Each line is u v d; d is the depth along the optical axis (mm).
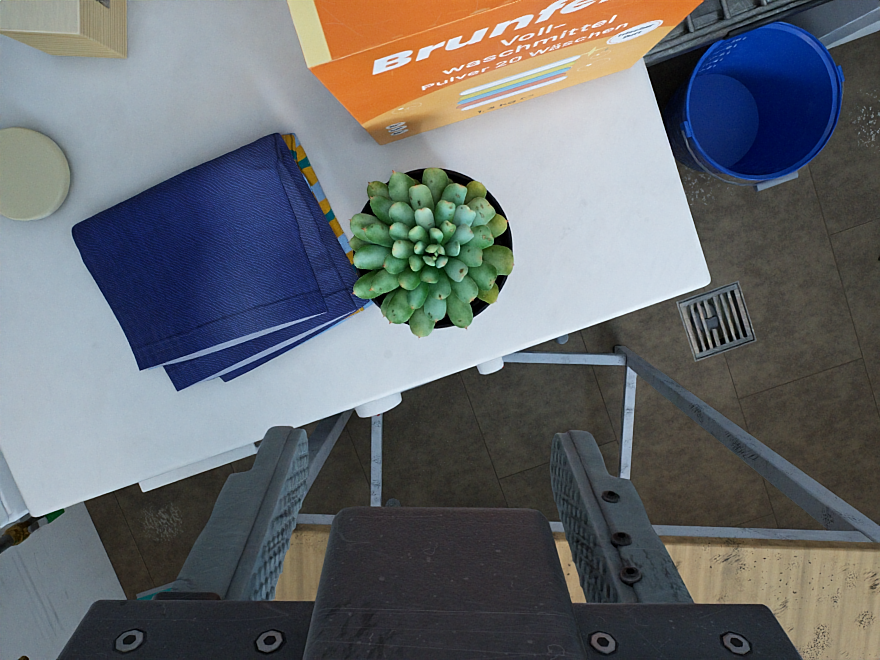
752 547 557
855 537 580
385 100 357
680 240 513
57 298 528
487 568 83
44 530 1458
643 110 500
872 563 556
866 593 560
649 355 1537
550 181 509
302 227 499
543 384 1550
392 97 355
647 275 517
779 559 557
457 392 1557
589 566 149
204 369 521
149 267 505
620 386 1548
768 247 1499
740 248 1500
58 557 1470
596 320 523
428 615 76
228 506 149
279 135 488
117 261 504
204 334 512
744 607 108
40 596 1385
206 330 511
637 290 519
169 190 488
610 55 422
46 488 549
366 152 508
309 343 529
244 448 628
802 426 1552
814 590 560
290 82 503
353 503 1598
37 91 507
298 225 498
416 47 276
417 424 1569
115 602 105
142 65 503
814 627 565
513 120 503
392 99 360
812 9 1257
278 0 495
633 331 1530
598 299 520
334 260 503
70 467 547
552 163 507
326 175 511
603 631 102
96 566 1577
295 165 494
